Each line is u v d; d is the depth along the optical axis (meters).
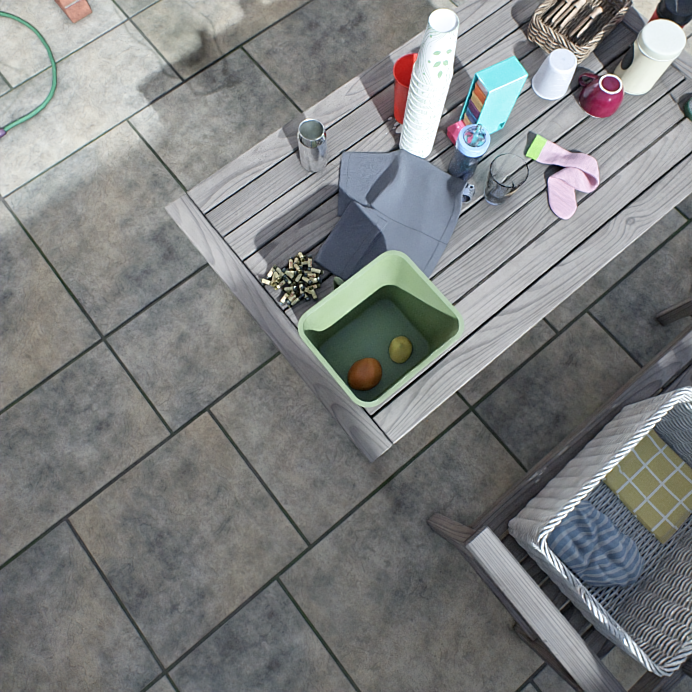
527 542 1.091
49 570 1.614
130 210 1.931
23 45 2.120
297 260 1.085
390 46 2.125
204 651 1.558
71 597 1.594
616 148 1.166
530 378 1.774
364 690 1.533
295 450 1.710
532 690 1.535
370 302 1.046
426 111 1.003
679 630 1.007
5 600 1.592
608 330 1.820
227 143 2.006
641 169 1.152
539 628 0.993
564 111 1.191
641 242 1.905
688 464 1.269
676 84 1.215
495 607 1.591
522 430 1.729
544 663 1.557
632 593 1.187
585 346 1.803
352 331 1.051
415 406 1.017
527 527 1.095
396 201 1.120
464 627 1.577
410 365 1.033
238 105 2.050
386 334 1.049
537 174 1.148
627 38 1.243
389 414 1.013
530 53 1.247
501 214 1.123
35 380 1.767
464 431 1.727
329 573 1.615
